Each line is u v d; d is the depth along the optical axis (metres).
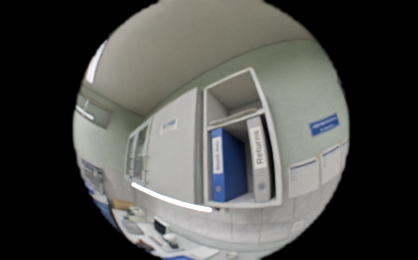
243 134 0.609
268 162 0.360
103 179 1.041
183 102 0.676
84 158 0.750
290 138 0.562
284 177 0.509
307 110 0.527
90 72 0.599
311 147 0.458
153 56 0.978
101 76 0.912
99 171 0.978
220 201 0.387
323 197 0.258
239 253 0.350
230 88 0.650
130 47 0.751
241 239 0.460
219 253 0.390
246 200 0.378
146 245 0.264
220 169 0.440
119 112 1.669
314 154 0.432
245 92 0.678
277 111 0.661
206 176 0.461
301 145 0.505
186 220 0.759
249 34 0.785
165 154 0.615
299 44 0.616
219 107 0.734
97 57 0.474
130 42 0.685
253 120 0.427
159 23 0.600
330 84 0.390
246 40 0.861
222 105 0.784
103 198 0.701
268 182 0.317
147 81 1.317
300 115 0.553
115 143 1.491
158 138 0.723
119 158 1.488
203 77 1.277
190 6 0.475
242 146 0.670
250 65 0.919
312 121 0.490
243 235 0.472
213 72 1.199
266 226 0.428
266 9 0.396
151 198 1.148
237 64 1.022
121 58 0.835
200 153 0.526
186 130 0.569
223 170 0.432
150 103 1.774
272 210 0.464
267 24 0.609
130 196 1.391
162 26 0.648
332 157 0.324
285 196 0.458
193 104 0.607
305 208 0.328
